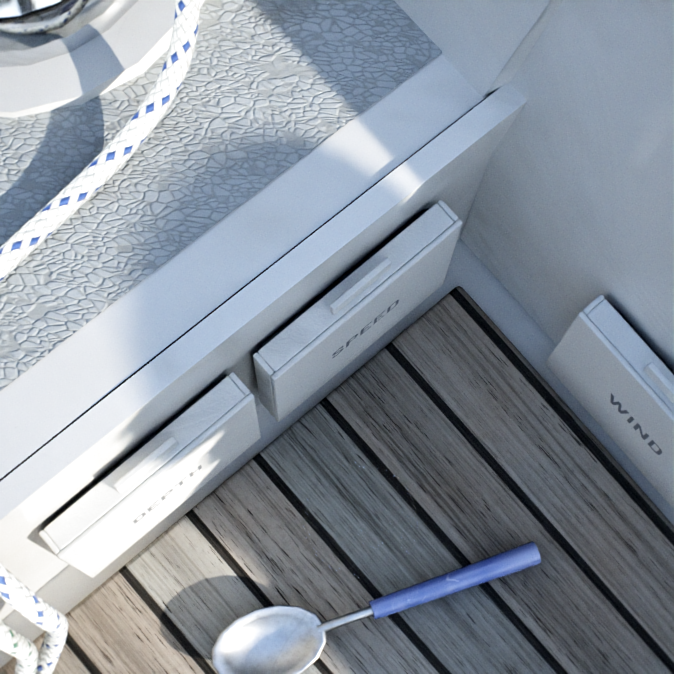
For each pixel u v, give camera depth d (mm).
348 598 891
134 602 888
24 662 789
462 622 889
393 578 894
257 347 787
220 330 724
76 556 777
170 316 725
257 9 771
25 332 715
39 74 744
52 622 720
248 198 743
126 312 724
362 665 883
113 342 719
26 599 696
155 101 725
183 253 734
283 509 901
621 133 732
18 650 745
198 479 850
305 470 906
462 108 767
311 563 895
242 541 897
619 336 798
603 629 889
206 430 767
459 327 926
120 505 758
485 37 749
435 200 806
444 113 765
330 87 763
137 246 732
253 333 755
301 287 748
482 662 884
